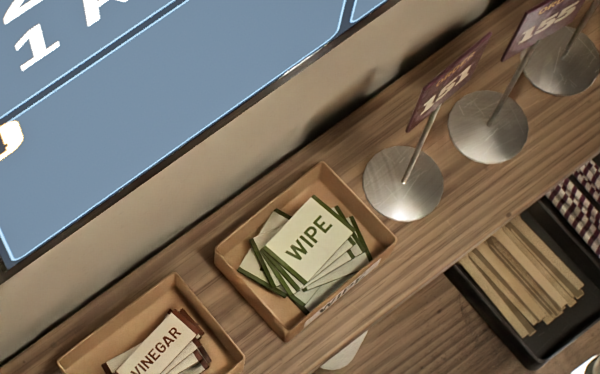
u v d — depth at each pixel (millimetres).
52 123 591
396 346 1535
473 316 1546
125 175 715
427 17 1198
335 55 1108
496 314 1496
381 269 1189
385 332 1541
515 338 1488
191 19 599
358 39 1114
